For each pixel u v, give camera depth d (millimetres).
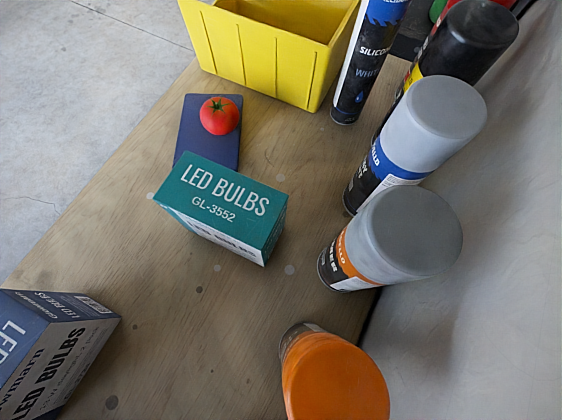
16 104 1646
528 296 142
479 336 160
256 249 247
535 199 169
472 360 157
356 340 323
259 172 403
